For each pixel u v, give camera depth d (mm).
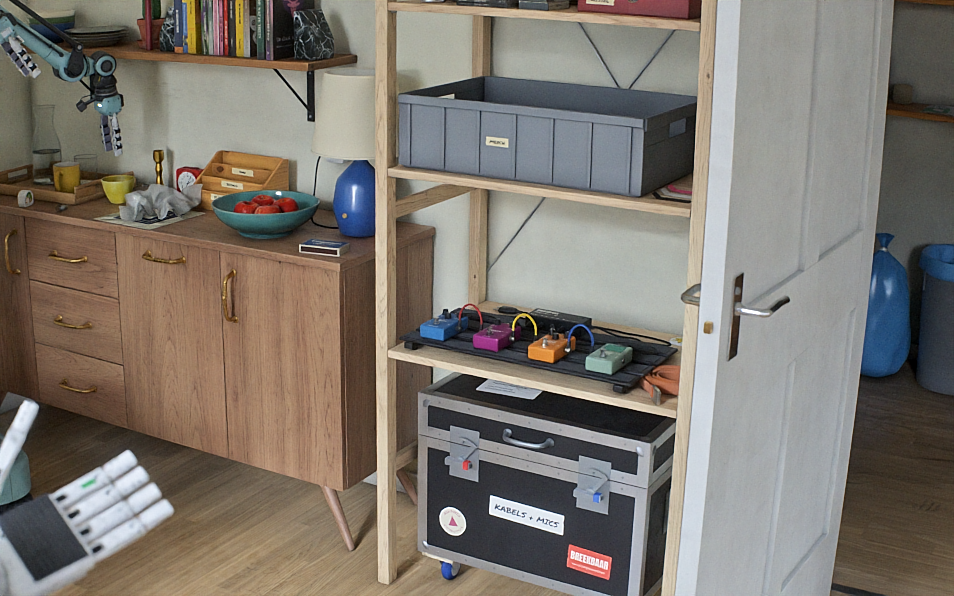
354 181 3365
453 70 3391
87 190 3805
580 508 2990
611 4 2641
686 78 3067
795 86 2301
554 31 3213
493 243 3469
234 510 3707
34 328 3856
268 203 3464
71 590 3236
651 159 2722
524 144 2812
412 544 3528
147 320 3586
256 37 3483
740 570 2548
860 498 3799
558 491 3009
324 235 3433
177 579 3313
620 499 2928
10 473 3368
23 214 3732
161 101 3946
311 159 3706
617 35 3129
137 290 3576
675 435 2774
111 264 3604
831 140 2546
